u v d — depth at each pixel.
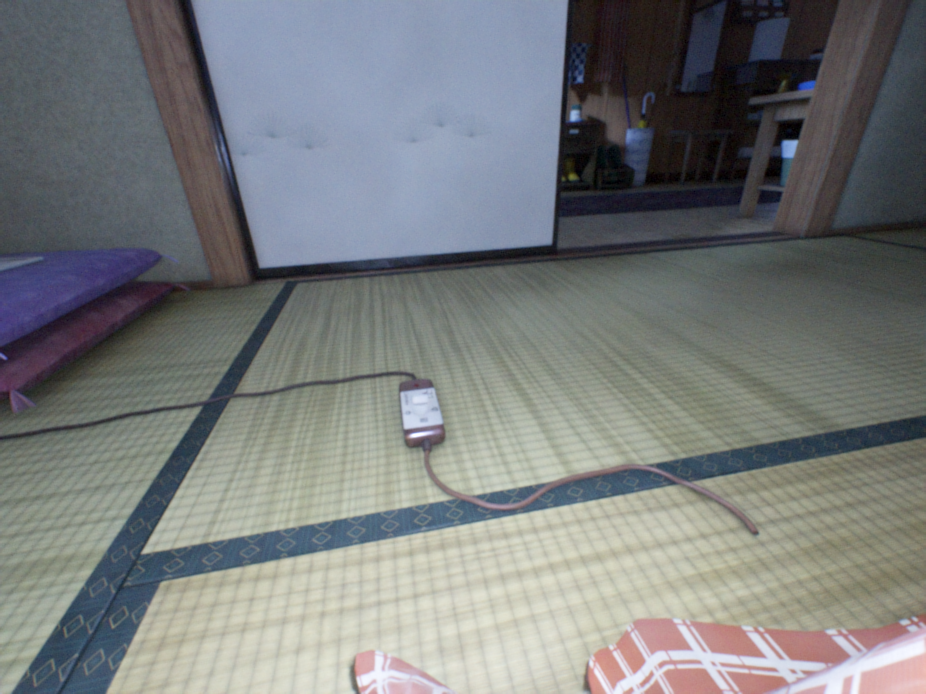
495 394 0.585
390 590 0.329
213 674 0.279
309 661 0.285
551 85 1.100
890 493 0.399
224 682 0.275
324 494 0.424
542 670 0.275
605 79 3.022
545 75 1.087
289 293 1.049
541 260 1.262
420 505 0.406
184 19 0.892
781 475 0.425
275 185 1.074
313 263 1.177
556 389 0.591
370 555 0.358
